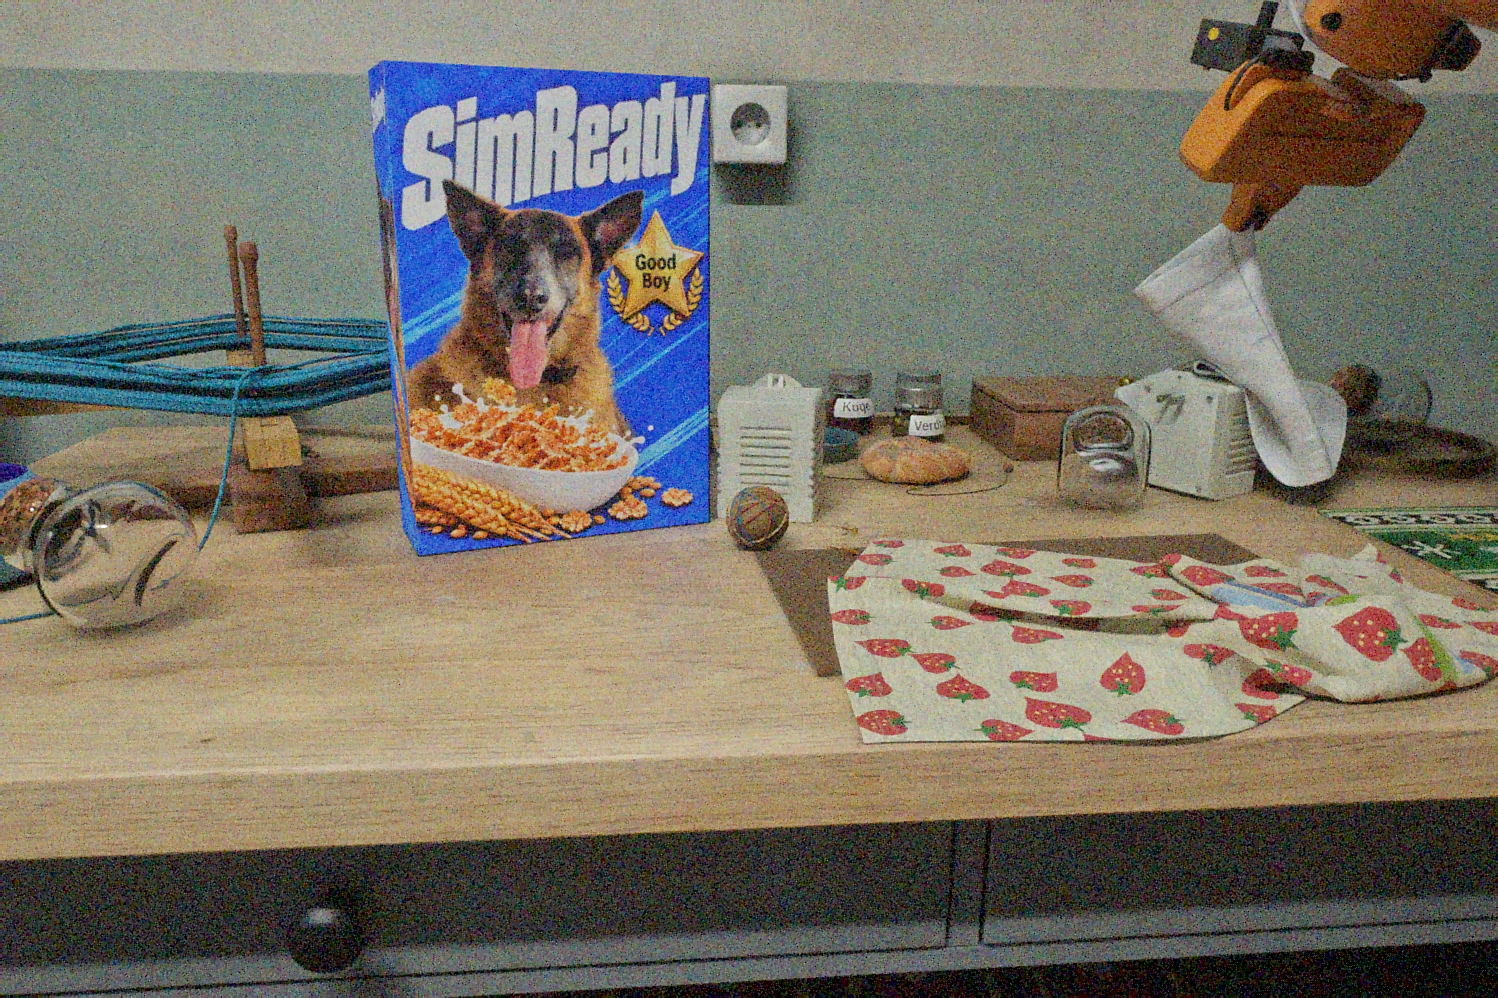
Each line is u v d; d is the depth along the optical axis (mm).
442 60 1101
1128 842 575
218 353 1154
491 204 723
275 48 1084
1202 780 525
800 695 556
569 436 782
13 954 534
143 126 1092
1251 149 787
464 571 732
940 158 1170
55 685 560
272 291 1143
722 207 1163
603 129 740
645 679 573
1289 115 782
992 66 1150
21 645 608
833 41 1131
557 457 783
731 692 559
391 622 645
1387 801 538
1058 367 1240
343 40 1088
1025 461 1049
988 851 572
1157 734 515
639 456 808
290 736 510
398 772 487
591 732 516
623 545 789
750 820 509
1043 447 1048
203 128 1097
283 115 1100
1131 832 574
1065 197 1192
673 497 827
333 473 903
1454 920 610
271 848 491
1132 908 586
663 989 840
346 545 784
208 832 486
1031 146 1175
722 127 1102
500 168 720
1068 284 1217
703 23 1115
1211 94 1177
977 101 1158
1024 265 1207
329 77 1095
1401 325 1265
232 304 1143
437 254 717
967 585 698
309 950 512
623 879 554
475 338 739
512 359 753
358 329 997
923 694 553
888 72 1143
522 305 747
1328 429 919
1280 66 763
